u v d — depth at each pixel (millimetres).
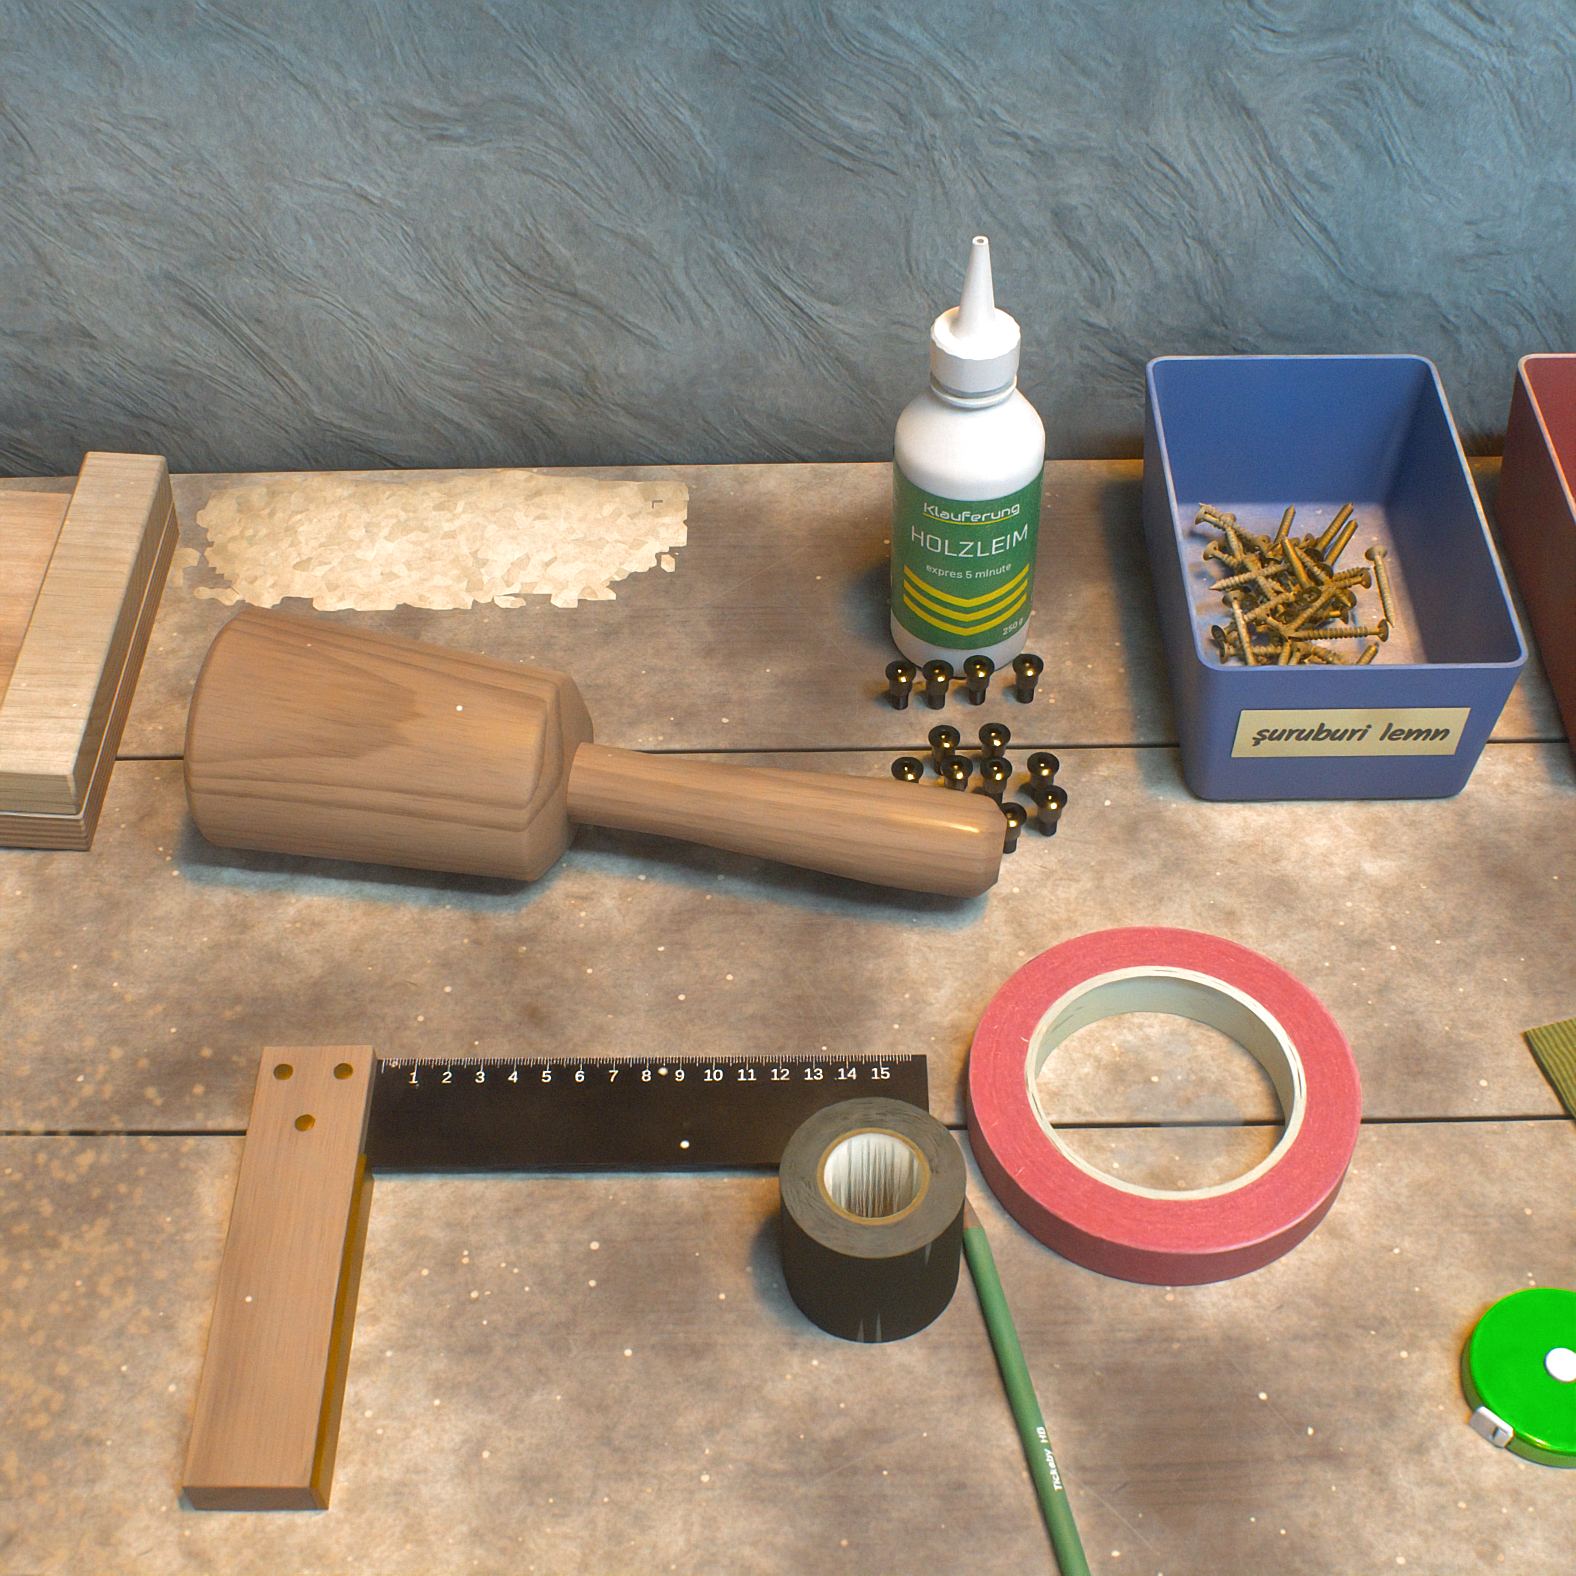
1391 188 756
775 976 679
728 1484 567
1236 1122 642
